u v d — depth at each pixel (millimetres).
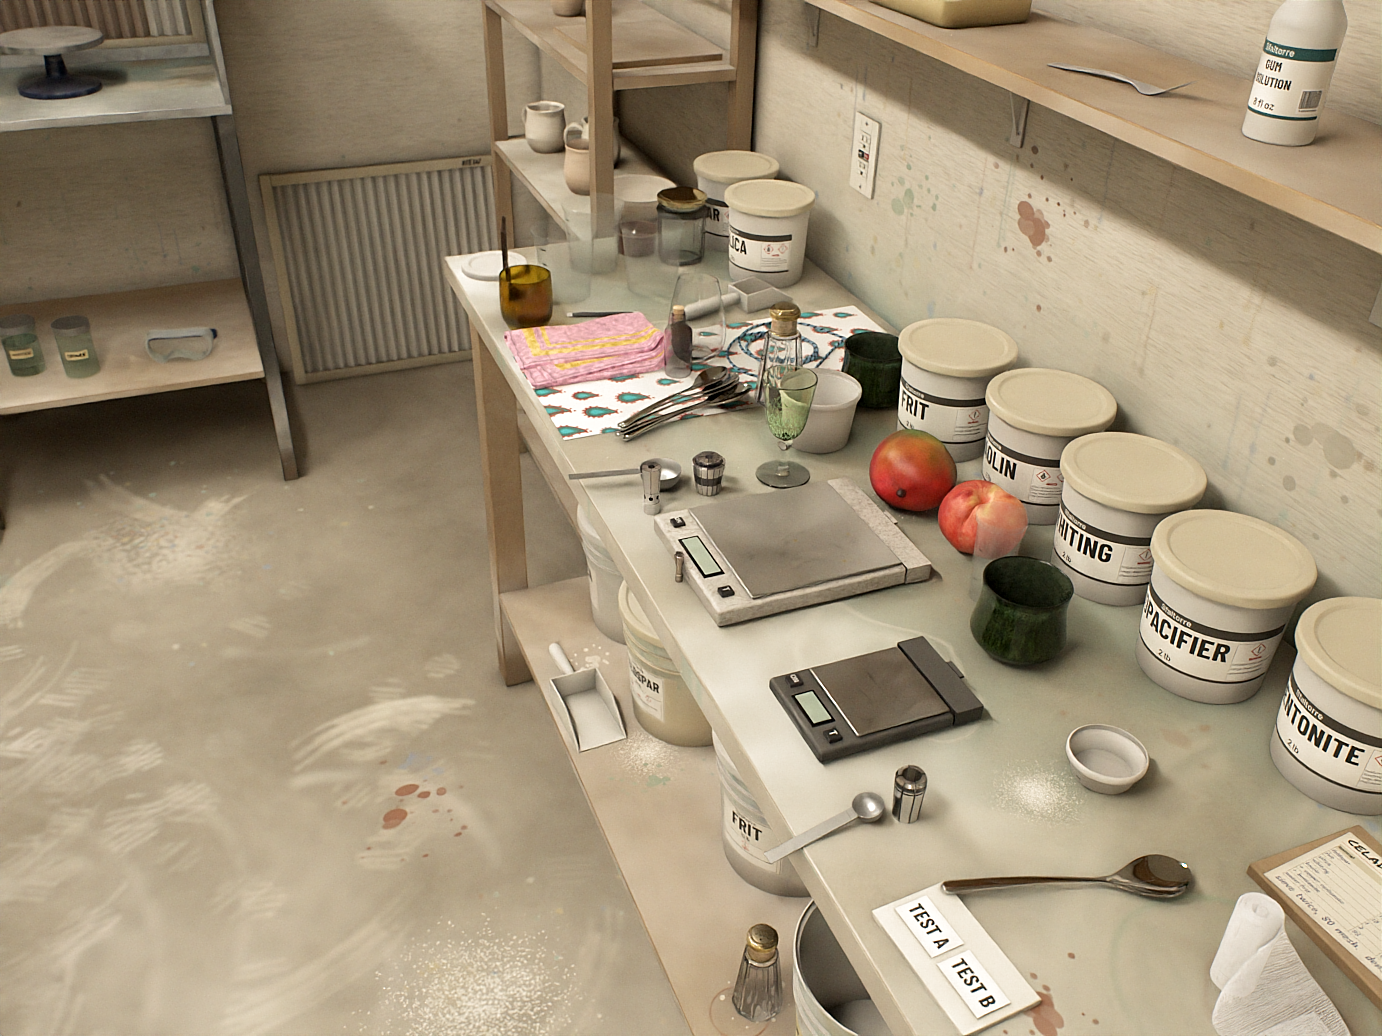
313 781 2282
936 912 954
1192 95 1128
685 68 2145
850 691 1145
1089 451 1302
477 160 3528
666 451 1551
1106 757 1106
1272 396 1229
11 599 2715
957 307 1727
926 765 1098
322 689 2494
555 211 2451
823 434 1534
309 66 3253
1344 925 946
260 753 2339
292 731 2391
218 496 3086
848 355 1625
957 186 1671
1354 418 1143
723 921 1750
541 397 1661
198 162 3274
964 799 1064
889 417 1640
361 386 3599
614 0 2628
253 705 2450
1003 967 915
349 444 3317
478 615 2709
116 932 1993
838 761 1099
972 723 1145
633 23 2386
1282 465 1233
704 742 2035
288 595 2753
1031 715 1156
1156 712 1164
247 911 2034
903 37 1348
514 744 2375
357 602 2737
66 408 3446
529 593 2384
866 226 1923
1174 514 1197
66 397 2840
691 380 1713
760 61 2161
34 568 2815
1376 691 984
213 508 3039
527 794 2267
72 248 3268
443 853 2146
